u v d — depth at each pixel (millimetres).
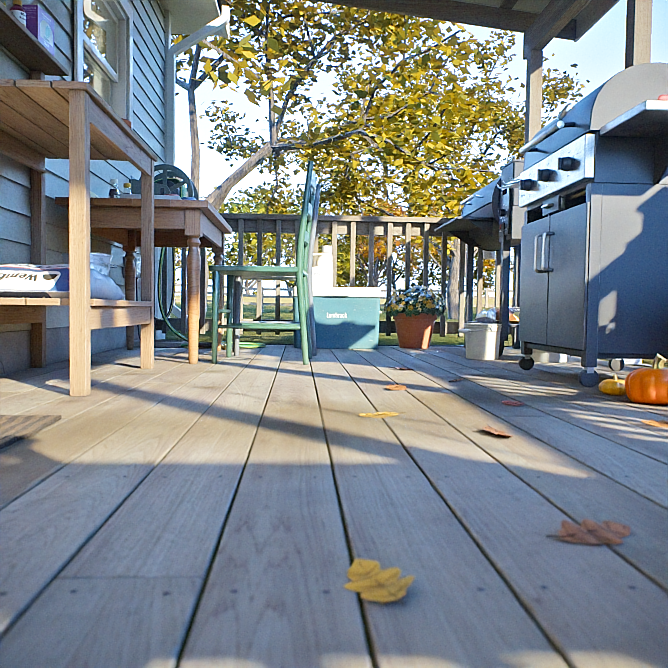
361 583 610
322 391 2046
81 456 1121
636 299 2243
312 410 1663
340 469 1057
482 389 2154
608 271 2233
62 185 3006
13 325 2491
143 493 906
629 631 533
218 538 749
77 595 585
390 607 570
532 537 751
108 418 1503
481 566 664
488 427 1403
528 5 4767
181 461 1097
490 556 694
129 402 1756
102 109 2000
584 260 2232
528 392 2091
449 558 685
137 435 1309
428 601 583
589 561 681
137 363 2948
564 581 629
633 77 2207
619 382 2021
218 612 556
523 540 740
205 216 3145
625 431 1429
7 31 2247
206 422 1469
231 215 4561
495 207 3826
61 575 628
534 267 2587
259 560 672
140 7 4414
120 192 3990
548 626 539
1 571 635
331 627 533
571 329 2332
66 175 3038
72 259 1840
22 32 2253
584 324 2236
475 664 480
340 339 4235
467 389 2148
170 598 581
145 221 2664
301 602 577
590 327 2235
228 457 1130
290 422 1484
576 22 4824
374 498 898
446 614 559
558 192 2488
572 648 504
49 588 598
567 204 2462
